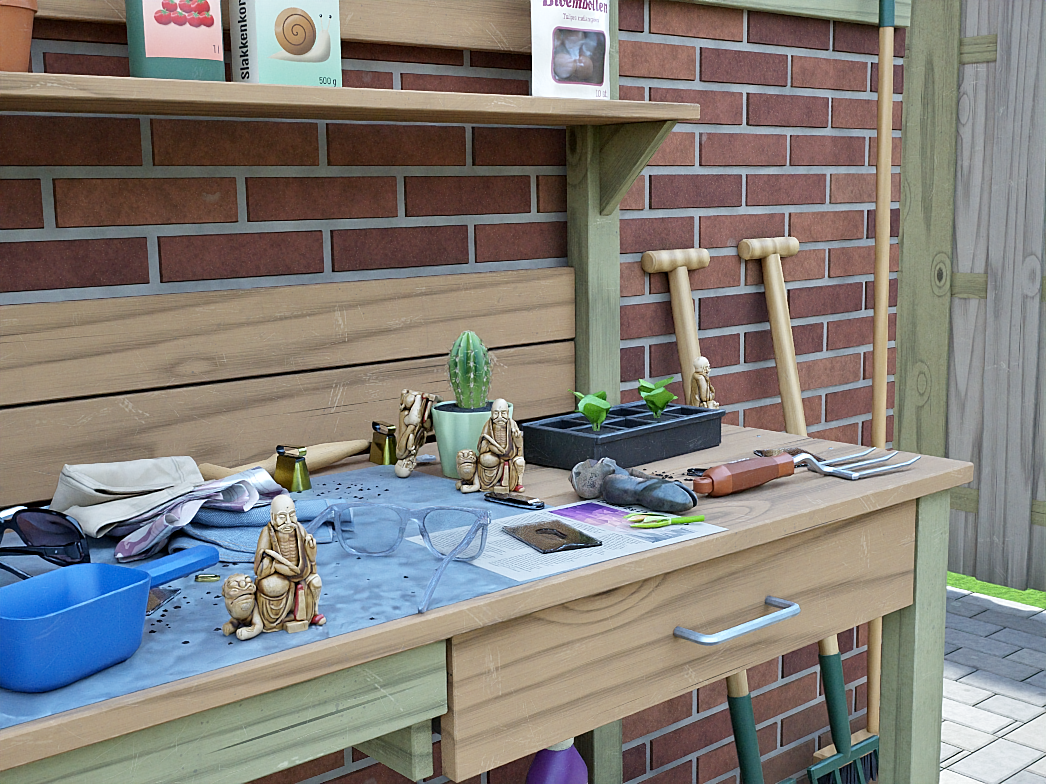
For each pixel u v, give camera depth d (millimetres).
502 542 1118
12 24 1118
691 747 2085
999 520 3621
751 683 2173
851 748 2070
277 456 1346
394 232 1593
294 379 1477
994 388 3585
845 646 2347
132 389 1350
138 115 1367
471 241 1680
